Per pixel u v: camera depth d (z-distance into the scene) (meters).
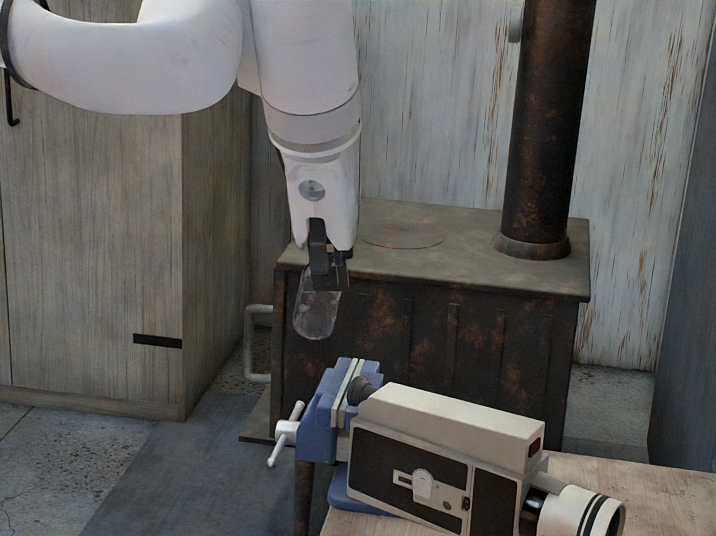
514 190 2.574
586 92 3.568
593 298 3.789
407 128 3.701
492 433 1.047
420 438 1.092
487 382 2.538
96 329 3.293
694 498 1.464
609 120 3.585
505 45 3.561
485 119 3.648
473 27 3.559
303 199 0.932
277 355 2.605
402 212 2.860
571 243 2.705
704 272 2.581
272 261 3.941
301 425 1.417
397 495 1.113
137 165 3.100
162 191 3.113
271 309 2.597
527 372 2.514
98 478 3.091
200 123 3.206
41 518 2.912
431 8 3.561
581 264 2.577
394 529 1.362
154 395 3.335
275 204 3.868
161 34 0.790
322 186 0.935
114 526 2.882
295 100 0.875
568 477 1.492
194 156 3.183
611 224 3.695
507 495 1.046
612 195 3.662
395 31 3.603
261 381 2.663
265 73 0.873
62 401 3.421
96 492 3.029
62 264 3.241
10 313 3.323
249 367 2.657
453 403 1.096
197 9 0.805
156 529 2.878
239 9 0.842
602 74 3.542
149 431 3.334
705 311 2.503
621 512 1.056
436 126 3.683
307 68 0.853
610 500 1.033
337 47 0.852
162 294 3.220
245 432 2.710
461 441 1.068
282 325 2.578
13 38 0.818
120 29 0.790
